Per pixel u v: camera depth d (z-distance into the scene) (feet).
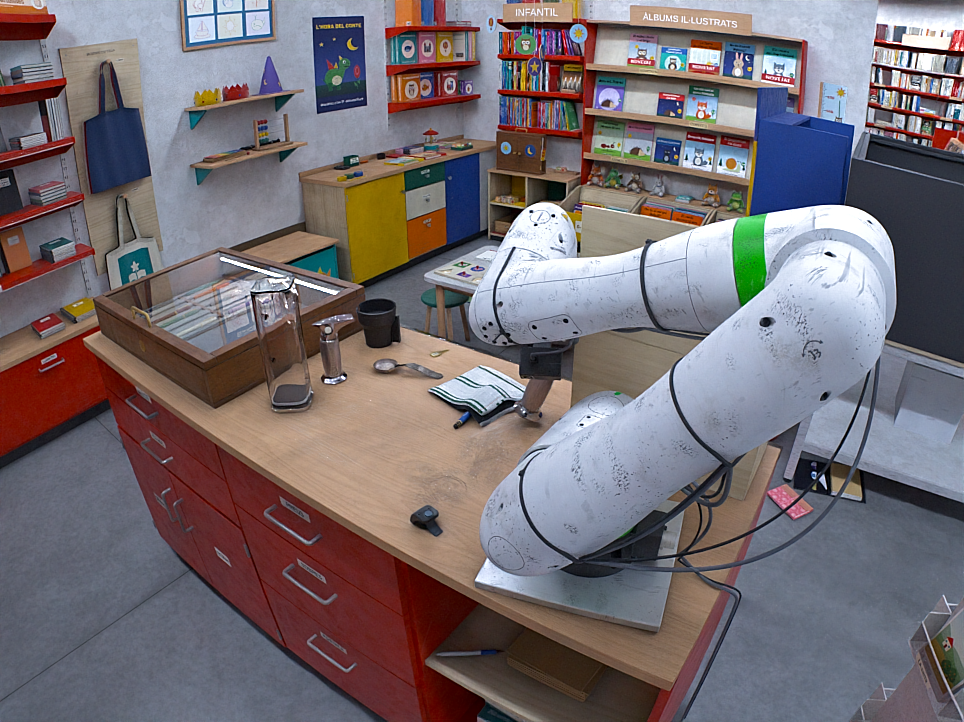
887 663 5.068
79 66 8.233
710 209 13.772
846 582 6.172
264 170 12.476
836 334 1.243
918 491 7.435
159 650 5.450
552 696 3.598
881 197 5.762
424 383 4.552
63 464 8.150
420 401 4.336
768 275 1.669
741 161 13.284
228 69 10.869
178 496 5.340
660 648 2.484
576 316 2.389
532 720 3.436
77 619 5.625
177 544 6.215
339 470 3.649
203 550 5.597
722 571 2.869
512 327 2.576
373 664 4.211
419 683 3.996
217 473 4.396
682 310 2.086
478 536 3.167
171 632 5.693
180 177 10.809
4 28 7.134
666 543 2.830
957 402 6.909
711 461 1.620
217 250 6.265
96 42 8.370
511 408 4.204
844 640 5.437
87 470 8.074
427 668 3.942
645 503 1.815
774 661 5.361
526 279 2.506
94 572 6.307
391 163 14.113
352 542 3.506
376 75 14.266
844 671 5.085
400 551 3.080
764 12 11.575
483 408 4.090
